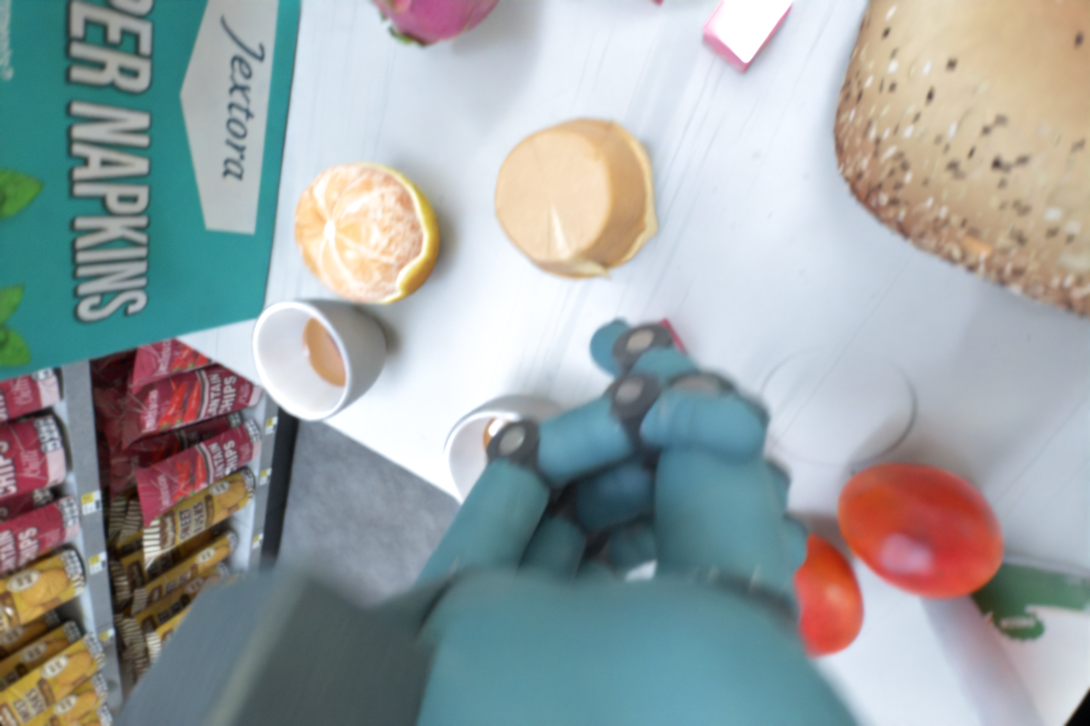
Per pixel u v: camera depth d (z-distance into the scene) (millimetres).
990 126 116
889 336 201
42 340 219
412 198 225
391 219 212
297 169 289
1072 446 189
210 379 1257
